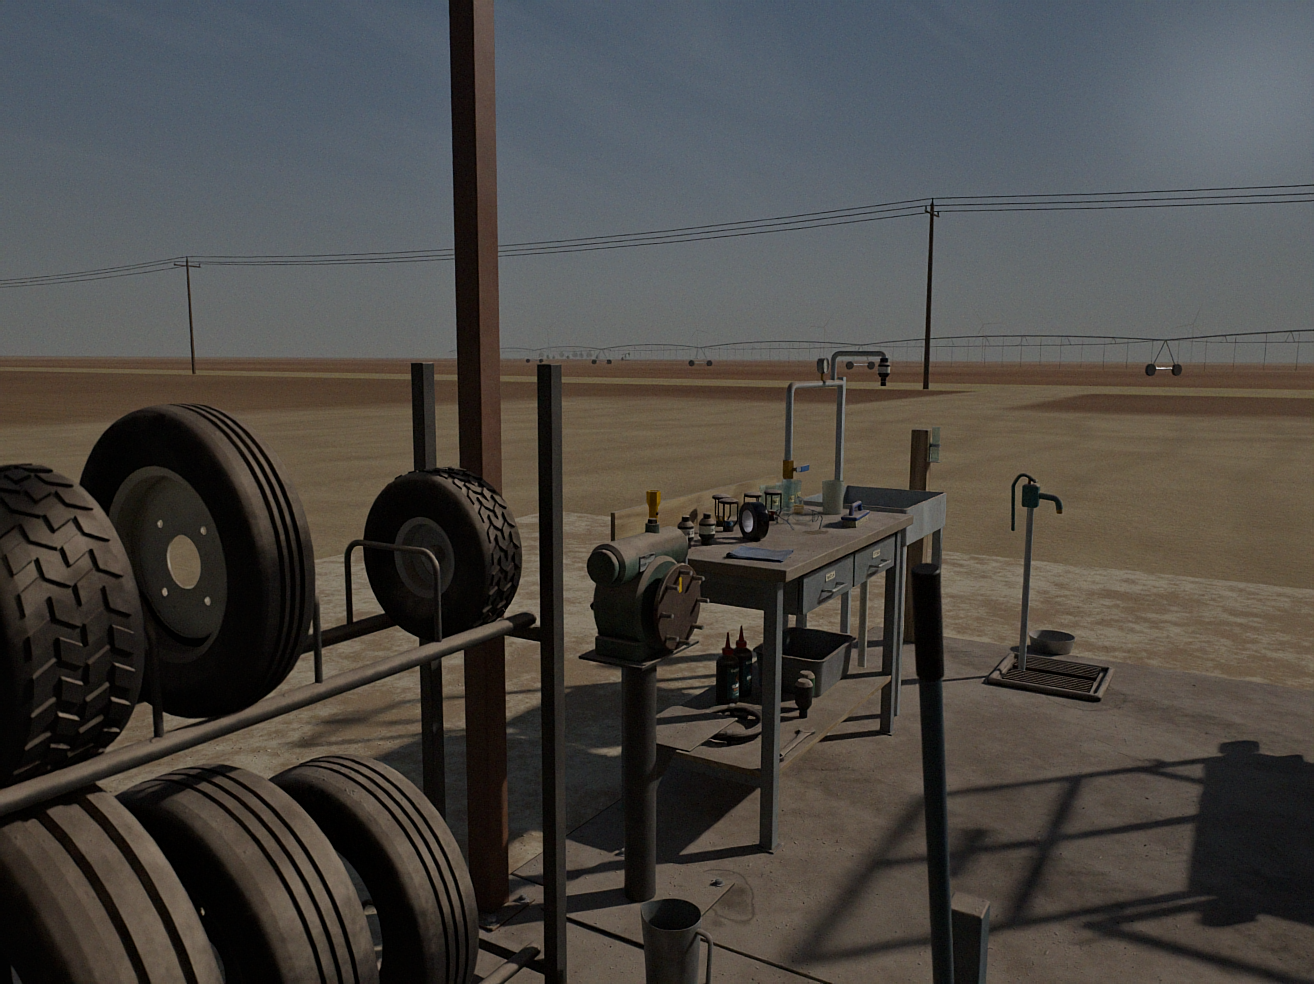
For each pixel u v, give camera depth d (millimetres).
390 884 1828
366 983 1632
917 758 3786
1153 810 3359
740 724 3445
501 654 2648
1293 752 3865
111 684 1354
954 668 4893
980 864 2993
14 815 1385
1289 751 3875
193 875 1602
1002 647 5256
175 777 1738
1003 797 3452
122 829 1408
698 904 2747
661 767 2811
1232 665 4973
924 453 5184
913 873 2938
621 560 2500
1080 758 3795
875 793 3478
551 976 2344
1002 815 3316
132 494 1682
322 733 4010
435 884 1857
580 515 9598
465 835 3161
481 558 2047
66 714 1314
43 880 1299
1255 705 4391
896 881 2893
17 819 1361
